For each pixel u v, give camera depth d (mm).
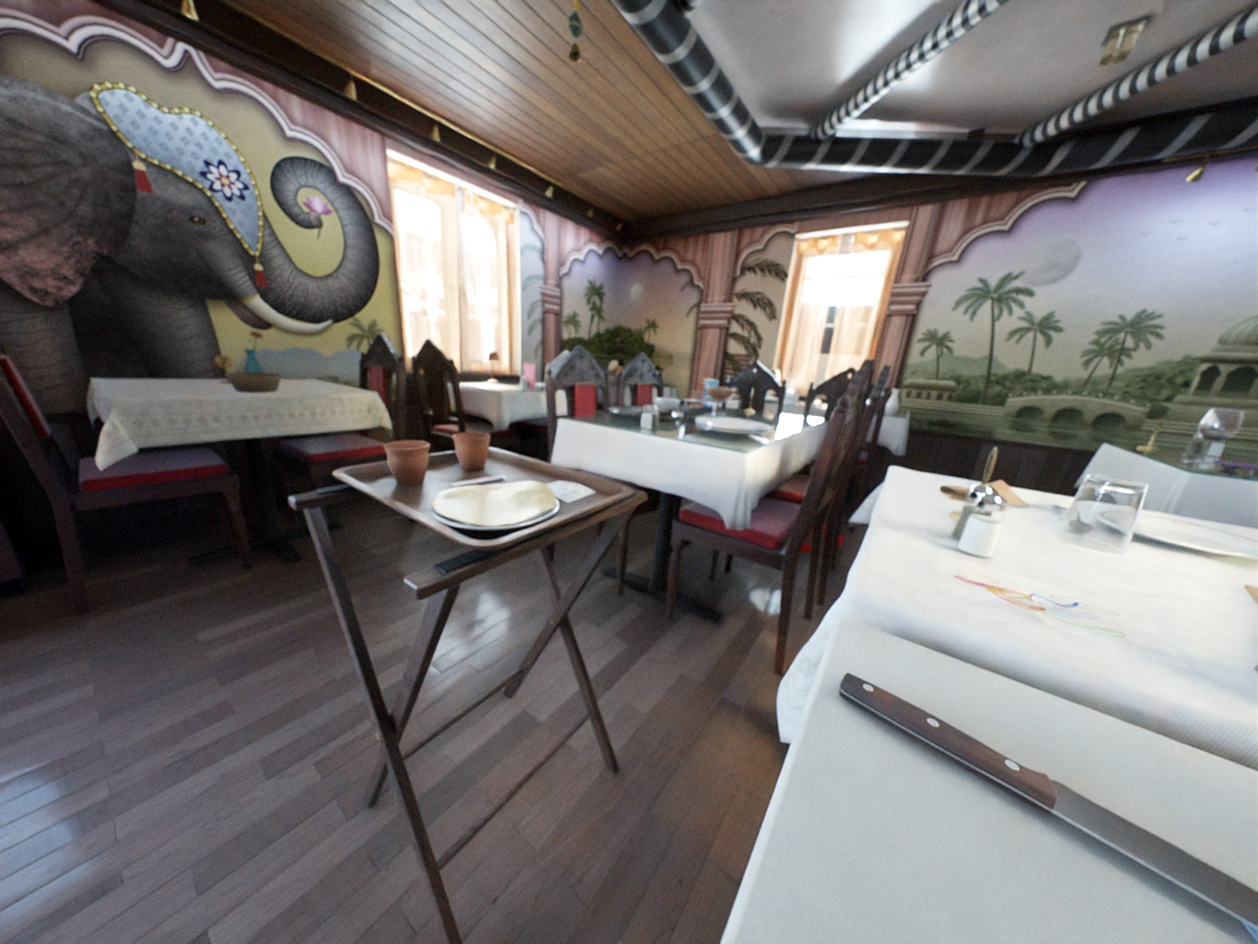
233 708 1093
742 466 1147
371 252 2444
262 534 1921
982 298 2720
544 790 937
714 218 3526
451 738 1046
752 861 197
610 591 1752
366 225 2394
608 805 915
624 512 779
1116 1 1459
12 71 1460
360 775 944
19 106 1483
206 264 1921
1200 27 1545
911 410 3062
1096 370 2486
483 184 2908
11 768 919
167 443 1365
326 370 2390
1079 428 2573
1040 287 2557
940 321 2867
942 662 341
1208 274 2194
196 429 1411
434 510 562
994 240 2636
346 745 1012
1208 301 2210
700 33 1696
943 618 393
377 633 1407
